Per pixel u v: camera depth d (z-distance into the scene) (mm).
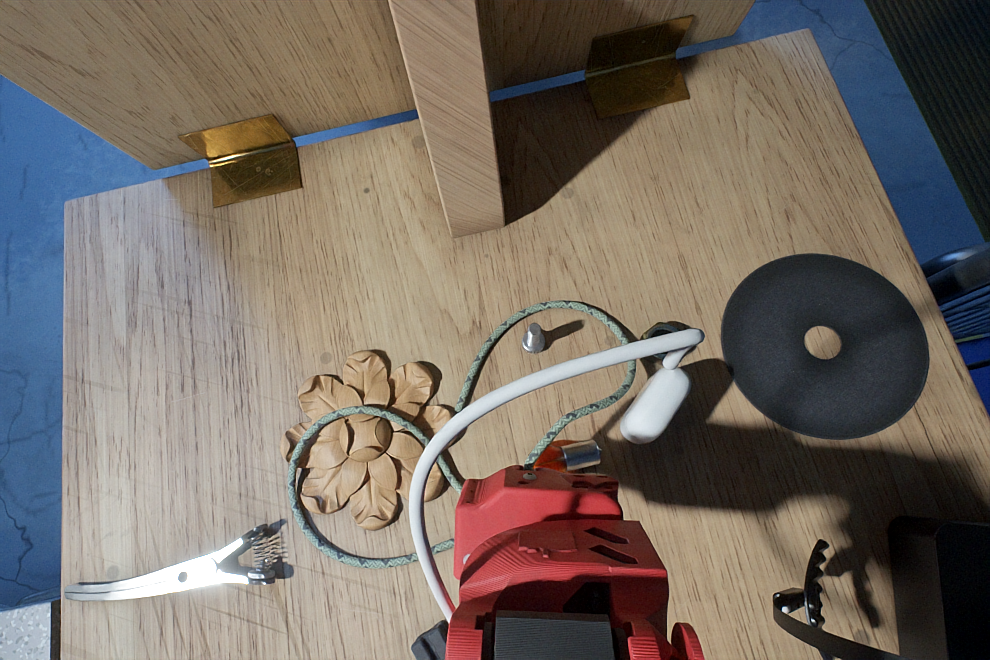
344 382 353
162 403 365
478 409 131
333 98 364
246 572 332
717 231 359
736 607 302
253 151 404
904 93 1352
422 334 360
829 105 375
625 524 188
